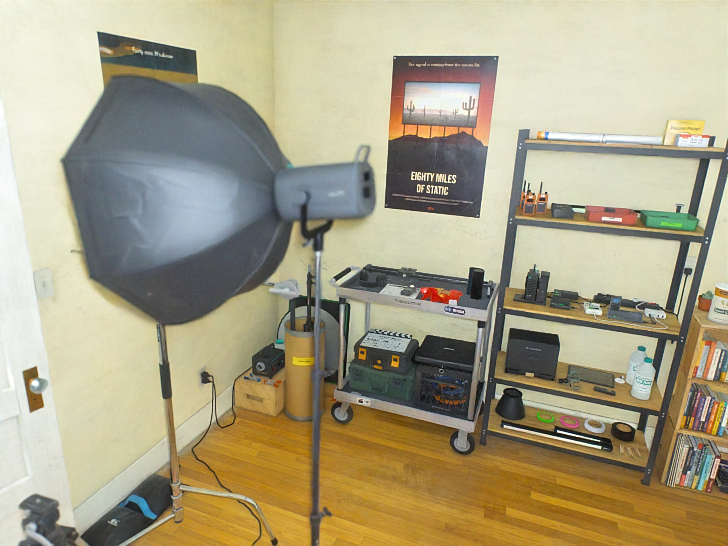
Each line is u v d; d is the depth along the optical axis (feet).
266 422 10.279
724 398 8.379
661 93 8.248
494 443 9.863
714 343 8.063
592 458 9.082
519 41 8.793
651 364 8.599
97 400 7.369
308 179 3.558
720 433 8.395
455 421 9.202
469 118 9.431
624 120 8.541
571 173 9.061
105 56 6.681
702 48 7.896
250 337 11.203
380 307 11.204
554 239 9.473
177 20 7.813
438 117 9.625
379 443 9.739
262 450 9.414
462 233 10.081
